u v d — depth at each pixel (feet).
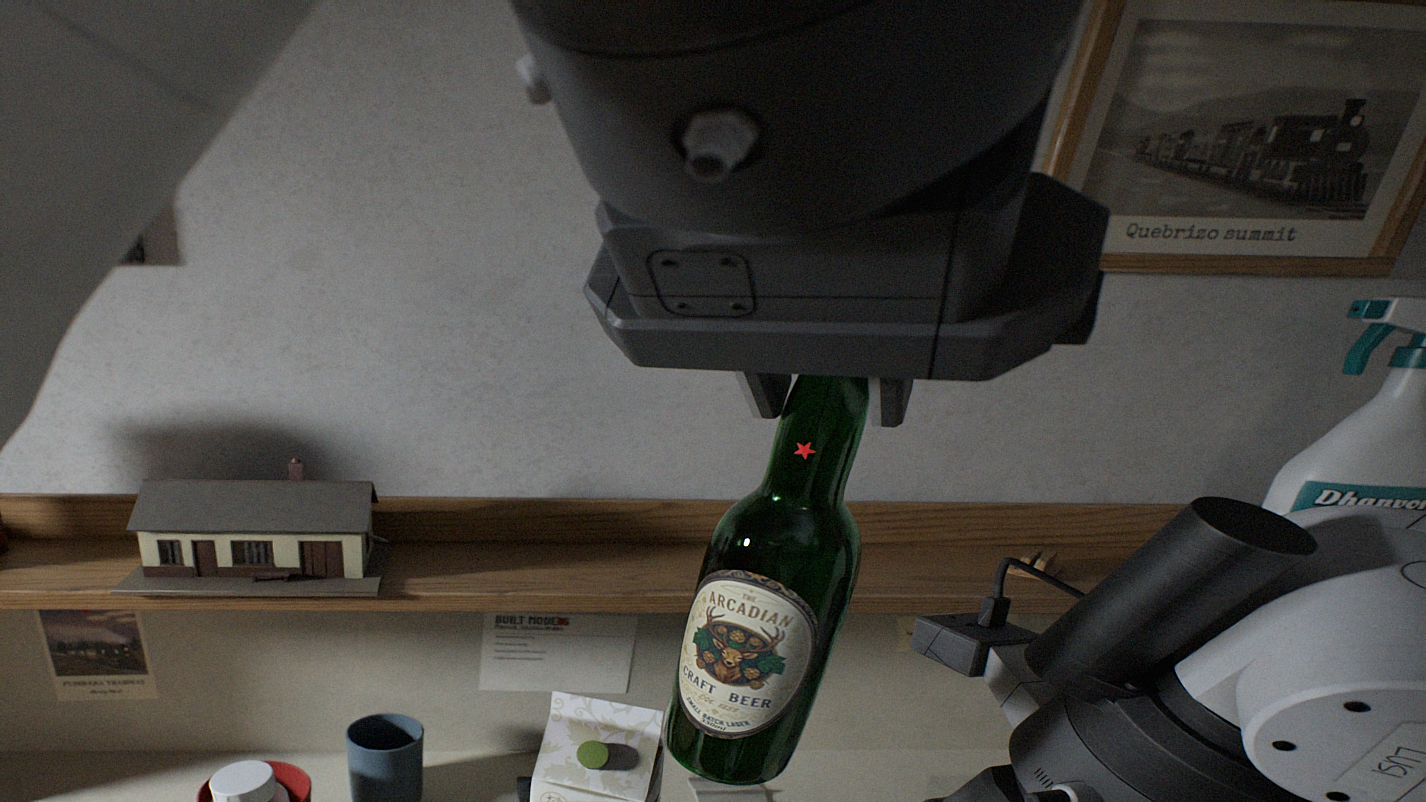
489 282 2.254
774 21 0.350
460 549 2.409
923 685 2.744
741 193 0.451
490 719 2.747
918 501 2.501
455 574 2.192
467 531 2.464
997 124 0.430
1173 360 2.401
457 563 2.282
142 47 0.278
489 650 2.633
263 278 2.232
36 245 0.323
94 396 2.350
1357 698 0.726
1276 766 0.801
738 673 1.005
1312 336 2.386
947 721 2.808
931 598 2.100
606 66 0.403
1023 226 0.605
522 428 2.427
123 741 2.740
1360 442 2.160
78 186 0.310
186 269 2.216
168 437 2.406
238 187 2.137
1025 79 0.414
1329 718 0.748
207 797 2.222
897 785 2.638
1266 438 2.510
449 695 2.703
